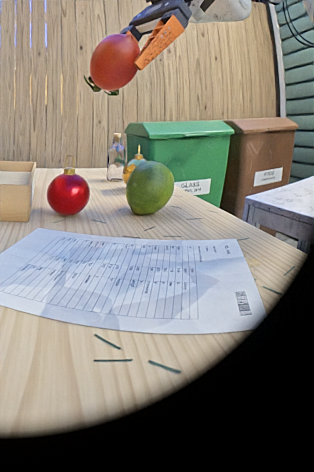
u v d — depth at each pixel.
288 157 1.126
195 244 0.242
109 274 0.215
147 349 0.111
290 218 0.364
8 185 0.376
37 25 2.114
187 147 1.239
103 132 1.988
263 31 1.839
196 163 1.228
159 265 0.215
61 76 2.061
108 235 0.308
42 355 0.121
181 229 0.292
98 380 0.094
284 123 1.170
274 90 1.787
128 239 0.288
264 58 1.825
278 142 1.146
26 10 2.134
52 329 0.147
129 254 0.249
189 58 1.936
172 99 1.933
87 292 0.190
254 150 1.174
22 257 0.262
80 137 2.009
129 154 1.628
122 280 0.201
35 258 0.259
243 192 1.173
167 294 0.165
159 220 0.336
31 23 2.121
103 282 0.202
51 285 0.205
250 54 1.851
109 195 0.491
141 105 1.965
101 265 0.234
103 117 1.997
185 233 0.278
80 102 2.029
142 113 1.959
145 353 0.107
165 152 1.256
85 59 2.048
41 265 0.243
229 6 0.352
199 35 1.935
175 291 0.166
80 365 0.109
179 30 0.292
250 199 0.513
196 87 1.911
